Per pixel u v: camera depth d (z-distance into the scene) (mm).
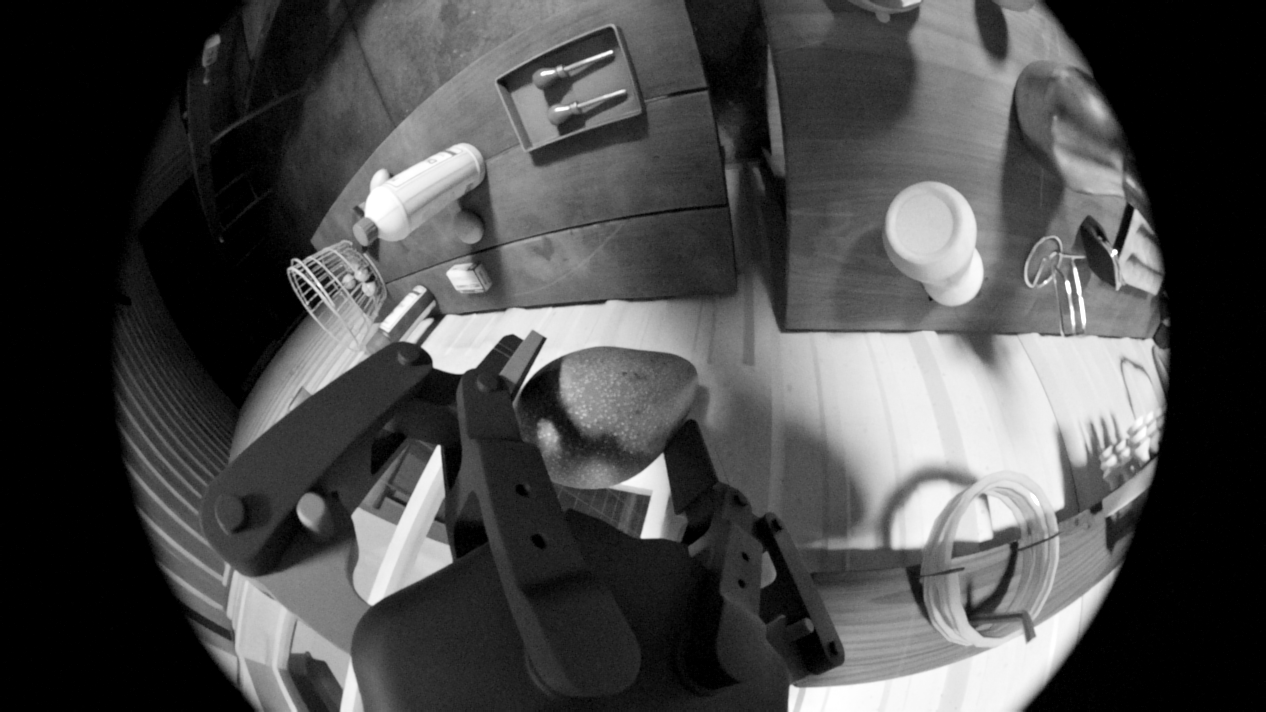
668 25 181
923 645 75
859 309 283
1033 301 163
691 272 397
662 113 253
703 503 93
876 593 122
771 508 217
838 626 118
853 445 241
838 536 189
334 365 764
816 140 181
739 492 89
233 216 1387
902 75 111
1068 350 146
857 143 169
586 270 440
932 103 114
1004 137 90
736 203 678
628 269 420
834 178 198
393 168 354
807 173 204
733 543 60
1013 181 108
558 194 353
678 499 102
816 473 237
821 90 150
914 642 81
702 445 109
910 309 257
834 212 220
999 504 128
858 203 205
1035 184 92
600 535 51
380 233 234
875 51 108
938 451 197
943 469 184
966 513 139
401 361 51
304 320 2720
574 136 290
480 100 264
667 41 194
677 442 125
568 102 257
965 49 61
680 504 100
